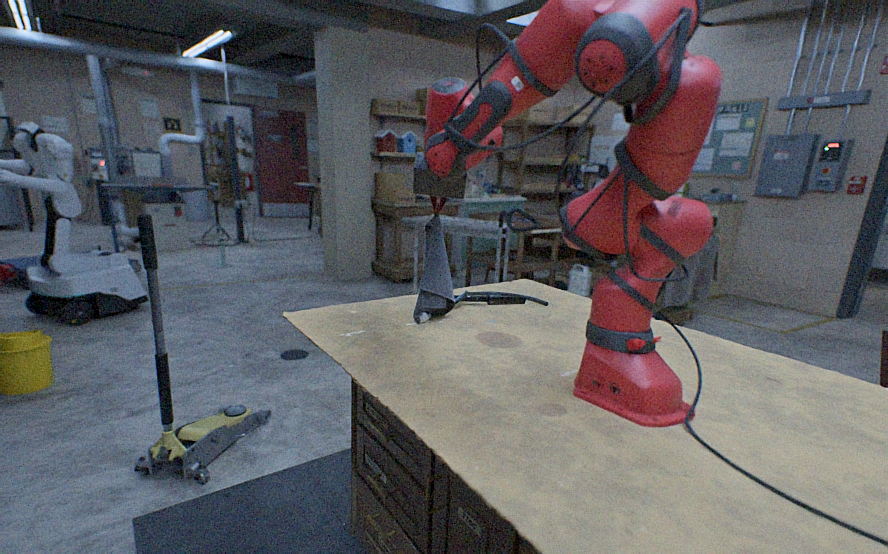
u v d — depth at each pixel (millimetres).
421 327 1394
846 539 690
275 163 10230
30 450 2473
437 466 1240
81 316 4040
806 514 730
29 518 2052
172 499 2143
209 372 3291
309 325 1380
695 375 1157
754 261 5467
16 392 2972
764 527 698
